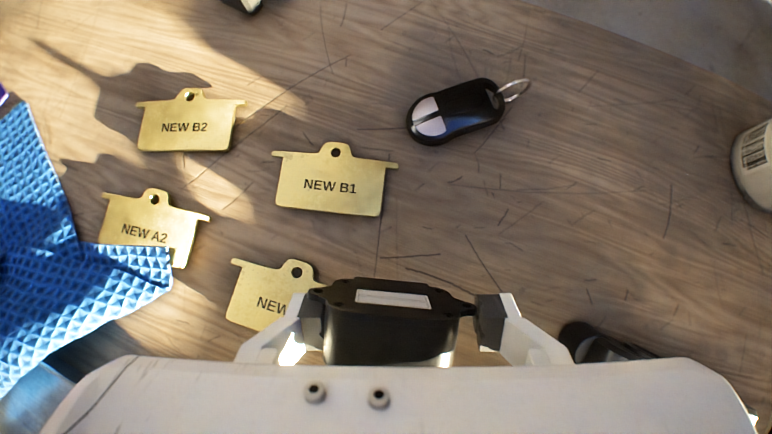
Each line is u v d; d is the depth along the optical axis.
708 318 0.236
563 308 0.242
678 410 0.092
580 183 0.260
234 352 0.241
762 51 1.167
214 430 0.094
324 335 0.144
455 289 0.246
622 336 0.236
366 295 0.154
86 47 0.298
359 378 0.109
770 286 0.239
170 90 0.285
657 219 0.252
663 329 0.236
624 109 0.271
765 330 0.232
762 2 1.219
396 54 0.285
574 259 0.248
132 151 0.274
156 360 0.116
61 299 0.226
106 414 0.096
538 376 0.107
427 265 0.250
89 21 0.304
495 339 0.148
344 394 0.104
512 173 0.263
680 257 0.246
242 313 0.239
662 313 0.238
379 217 0.258
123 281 0.240
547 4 1.215
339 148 0.262
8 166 0.272
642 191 0.257
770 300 0.236
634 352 0.198
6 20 0.312
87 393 0.100
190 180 0.268
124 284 0.239
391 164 0.258
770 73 1.147
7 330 0.209
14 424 0.227
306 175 0.258
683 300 0.240
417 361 0.138
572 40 0.285
